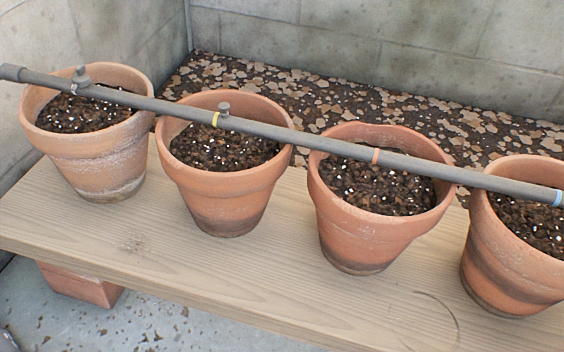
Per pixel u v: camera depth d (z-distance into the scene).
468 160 0.922
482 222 0.418
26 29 0.627
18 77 0.502
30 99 0.506
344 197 0.445
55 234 0.531
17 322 0.623
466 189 0.858
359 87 1.094
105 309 0.644
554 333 0.475
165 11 1.004
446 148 0.943
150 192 0.587
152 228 0.545
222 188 0.435
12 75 0.501
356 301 0.489
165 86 1.052
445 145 0.952
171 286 0.491
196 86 1.055
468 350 0.456
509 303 0.454
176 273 0.502
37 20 0.643
